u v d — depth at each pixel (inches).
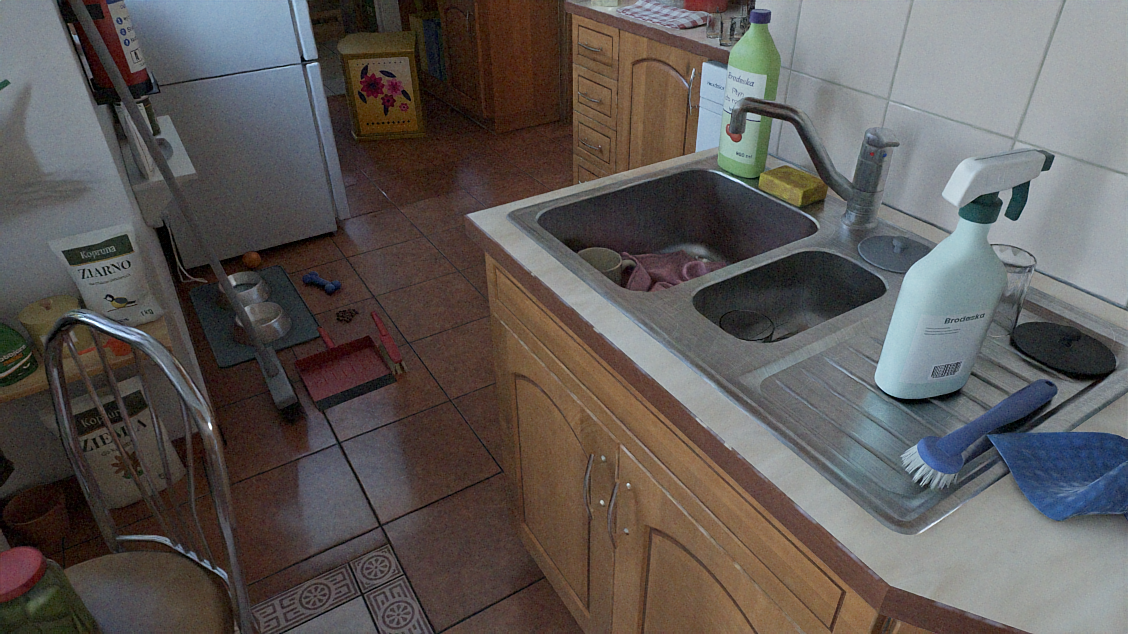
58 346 38.65
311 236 113.81
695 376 32.38
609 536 40.79
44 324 57.49
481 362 88.44
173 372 33.65
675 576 38.12
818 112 48.73
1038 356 32.94
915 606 23.22
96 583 42.26
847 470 27.42
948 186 26.48
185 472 73.64
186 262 105.51
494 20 140.94
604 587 47.61
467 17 138.92
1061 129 36.14
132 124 71.43
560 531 51.77
